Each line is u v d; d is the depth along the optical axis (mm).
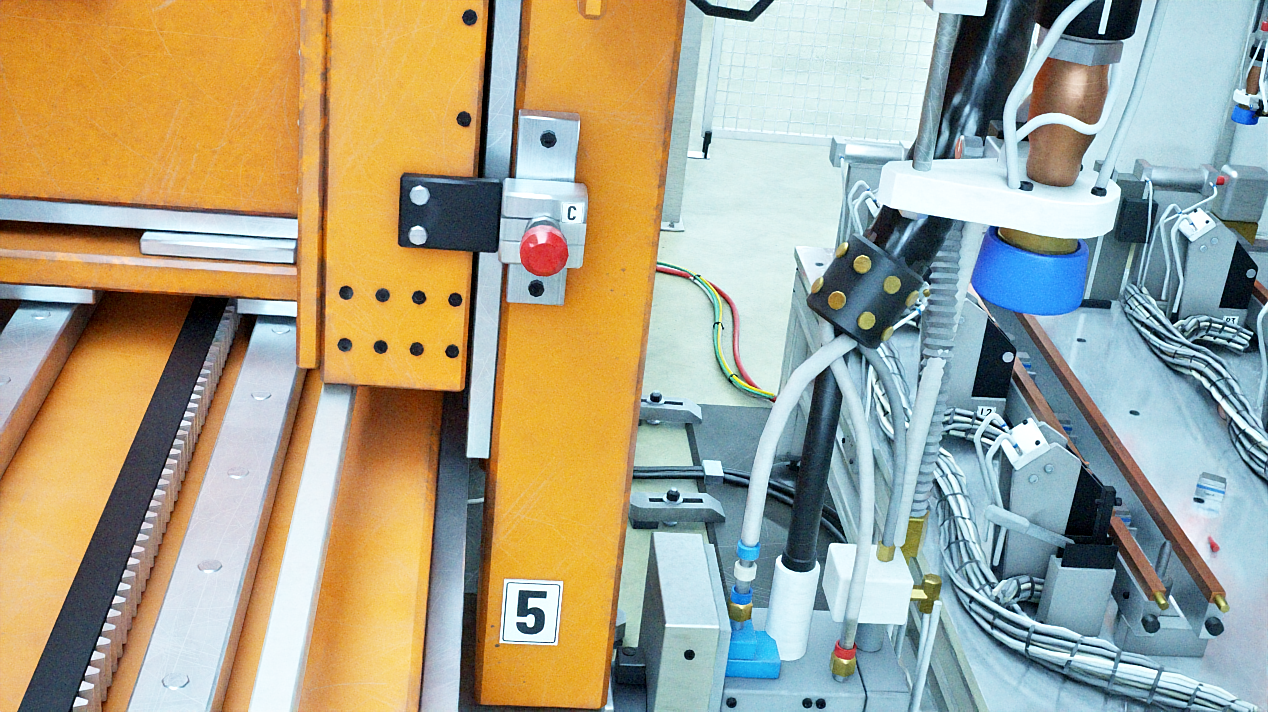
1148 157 5089
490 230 979
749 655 1200
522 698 1165
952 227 1149
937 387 1208
